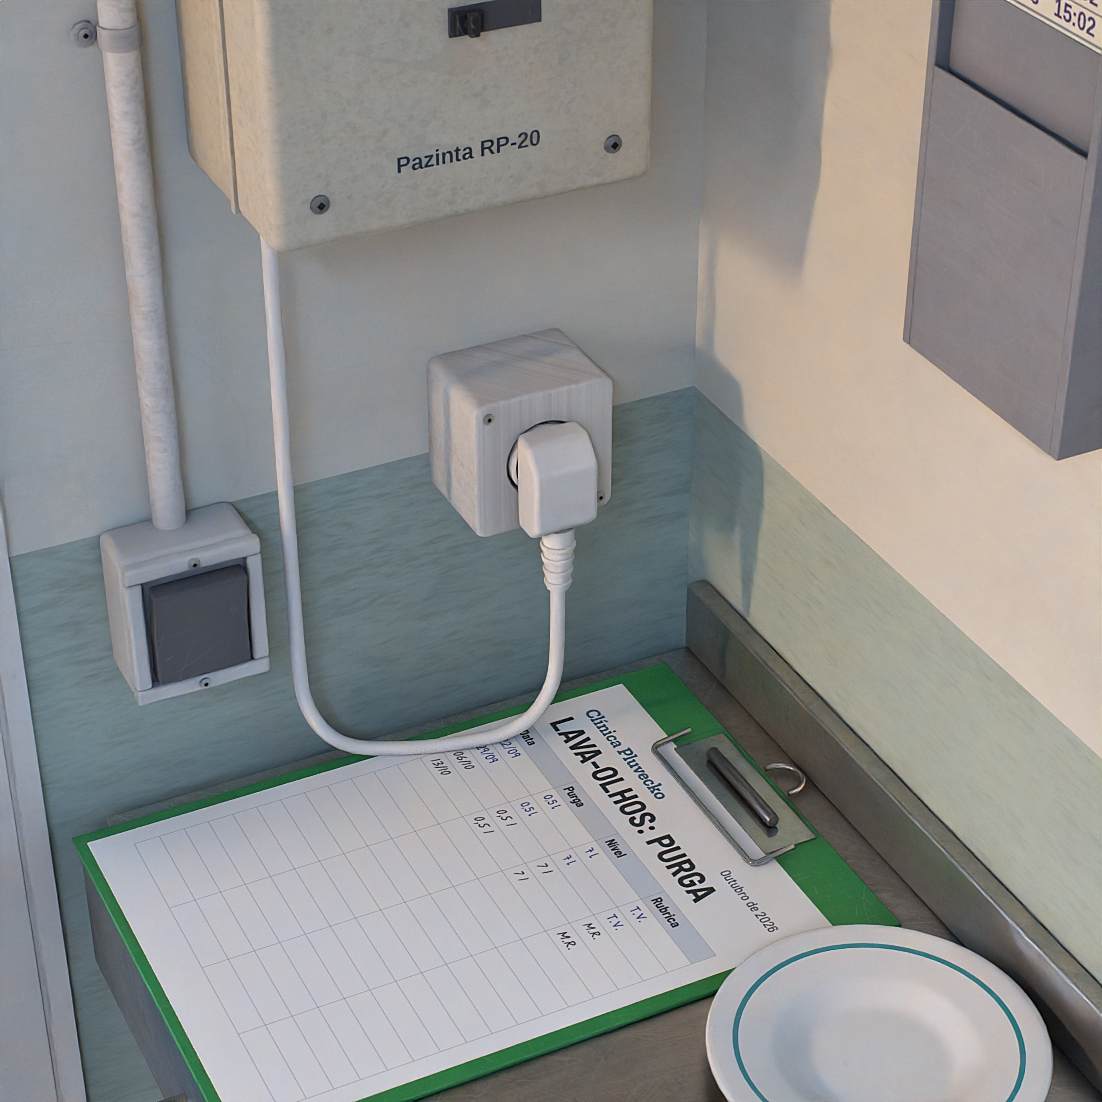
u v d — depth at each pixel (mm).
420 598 1250
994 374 942
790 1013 1072
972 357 953
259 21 936
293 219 983
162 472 1125
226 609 1142
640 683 1287
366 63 963
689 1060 1067
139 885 1155
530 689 1315
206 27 994
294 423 1163
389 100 975
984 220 922
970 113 913
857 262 1085
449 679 1286
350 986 1099
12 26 1005
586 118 1021
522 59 993
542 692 1228
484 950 1119
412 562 1236
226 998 1093
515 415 1150
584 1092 1051
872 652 1160
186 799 1213
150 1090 1336
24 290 1066
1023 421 932
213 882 1157
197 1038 1073
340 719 1266
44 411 1100
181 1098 1108
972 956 1092
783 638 1240
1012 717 1062
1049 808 1053
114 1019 1299
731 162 1166
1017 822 1080
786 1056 1053
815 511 1176
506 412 1147
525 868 1165
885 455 1104
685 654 1314
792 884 1156
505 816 1197
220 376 1132
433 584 1249
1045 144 876
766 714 1251
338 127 971
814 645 1211
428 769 1227
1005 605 1045
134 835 1185
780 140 1120
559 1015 1085
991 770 1089
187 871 1164
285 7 936
